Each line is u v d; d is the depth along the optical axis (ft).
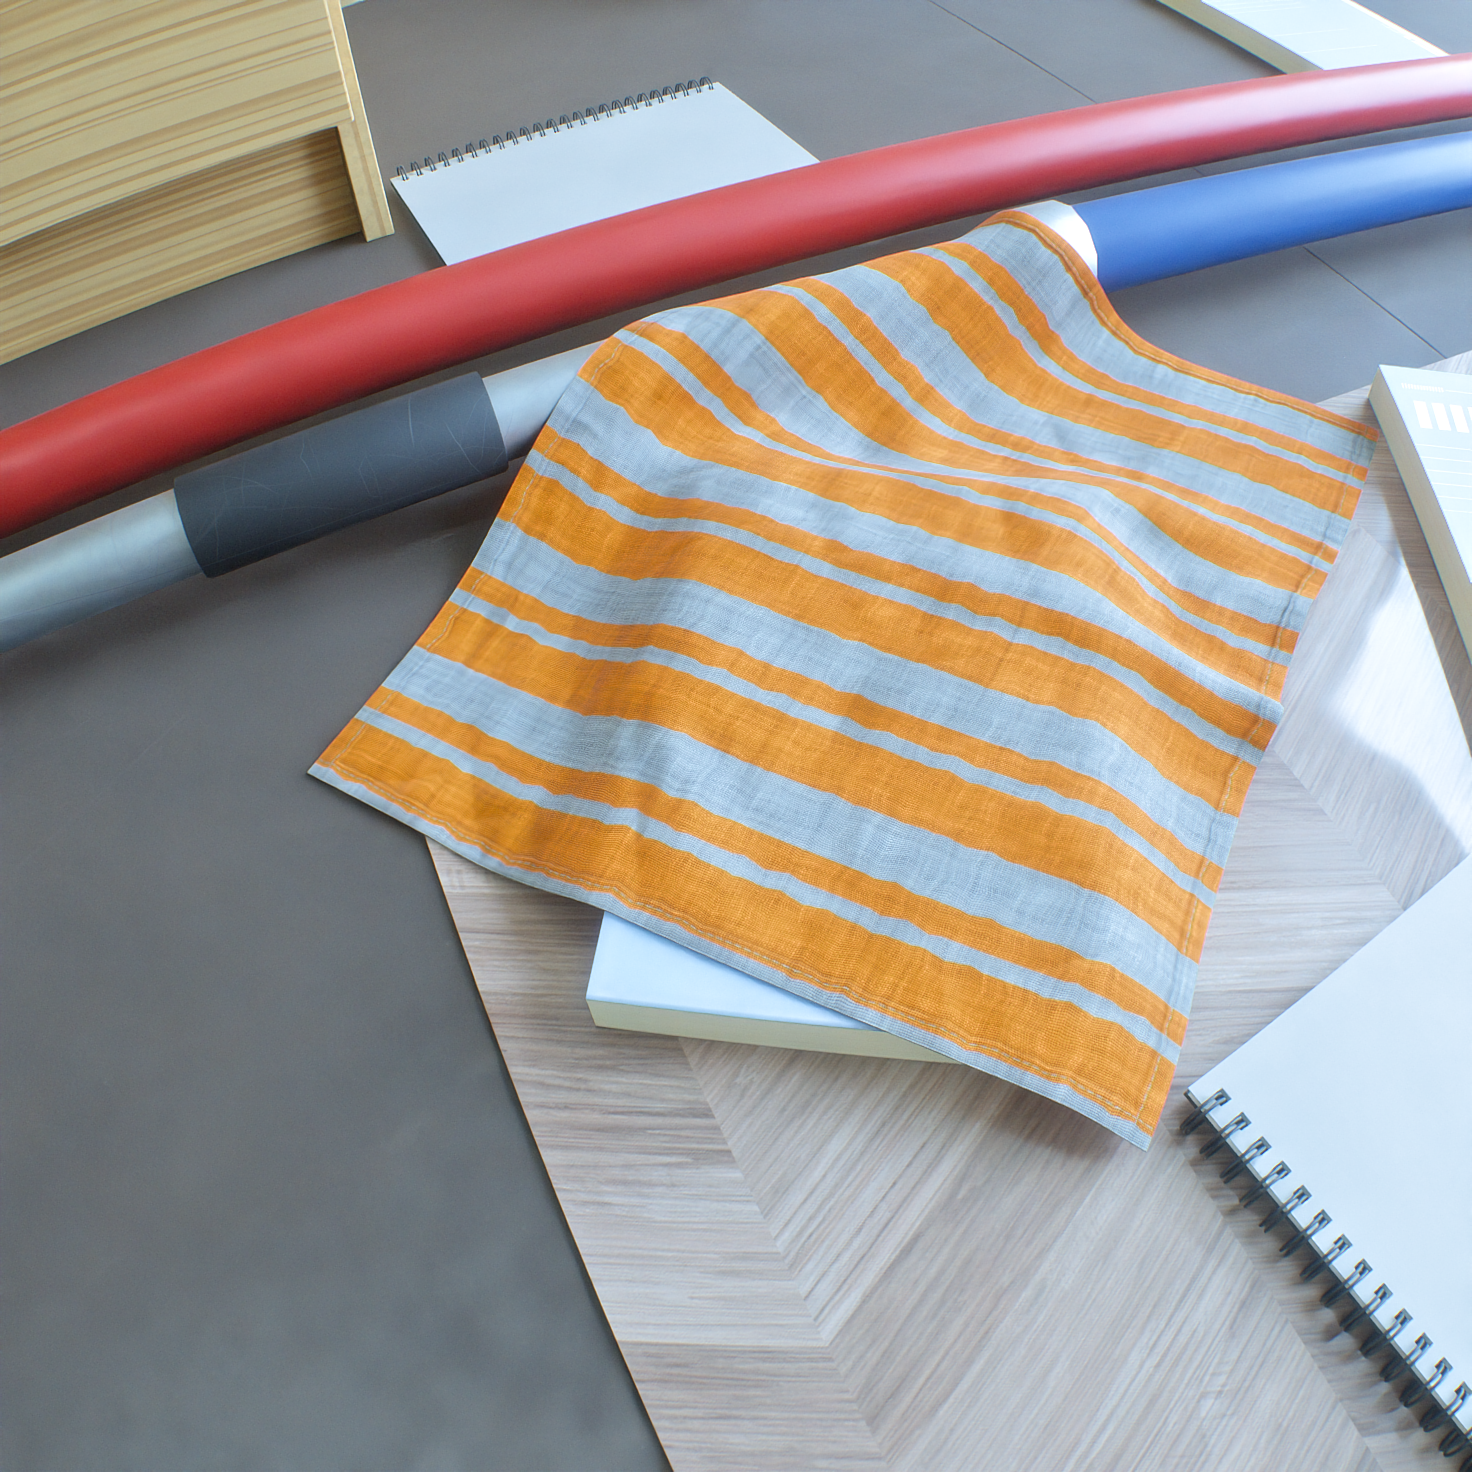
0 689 1.382
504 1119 1.042
